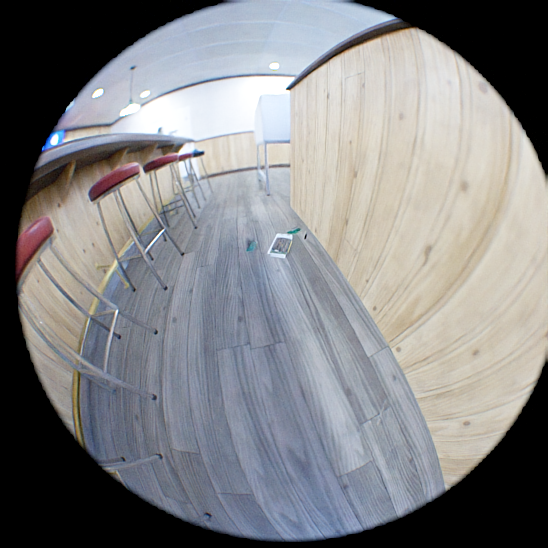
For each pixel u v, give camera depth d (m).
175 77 0.838
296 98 0.729
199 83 1.451
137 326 0.573
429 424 0.222
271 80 1.938
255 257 0.983
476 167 0.113
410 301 0.428
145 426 0.217
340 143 0.564
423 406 0.293
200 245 1.101
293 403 0.417
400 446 0.206
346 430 0.321
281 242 1.053
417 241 0.368
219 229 1.268
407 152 0.289
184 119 2.067
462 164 0.147
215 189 2.375
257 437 0.314
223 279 0.847
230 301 0.740
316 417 0.373
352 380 0.465
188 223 1.416
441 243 0.285
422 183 0.289
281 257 0.978
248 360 0.536
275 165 3.751
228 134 2.789
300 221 1.332
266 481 0.168
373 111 0.311
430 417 0.235
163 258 1.000
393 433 0.264
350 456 0.235
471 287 0.203
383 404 0.370
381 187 0.450
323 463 0.228
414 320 0.412
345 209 0.708
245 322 0.660
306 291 0.787
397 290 0.491
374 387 0.430
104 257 0.652
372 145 0.404
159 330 0.584
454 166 0.172
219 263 0.946
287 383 0.474
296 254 1.001
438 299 0.316
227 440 0.289
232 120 2.557
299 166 1.102
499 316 0.109
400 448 0.199
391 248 0.486
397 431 0.265
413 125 0.217
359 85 0.275
